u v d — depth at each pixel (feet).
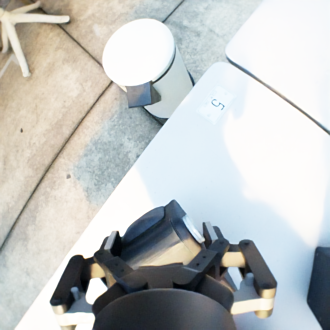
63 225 4.142
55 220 4.206
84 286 0.524
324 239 0.908
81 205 4.060
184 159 1.130
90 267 0.543
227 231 1.042
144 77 2.365
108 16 4.327
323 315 0.675
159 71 2.337
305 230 0.939
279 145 1.010
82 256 0.552
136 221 0.780
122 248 0.729
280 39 1.042
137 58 2.391
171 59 2.357
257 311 0.396
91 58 4.317
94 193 4.003
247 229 1.017
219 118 1.097
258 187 1.021
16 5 5.468
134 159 3.844
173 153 1.149
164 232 0.646
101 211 1.232
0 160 4.842
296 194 0.968
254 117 1.053
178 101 3.219
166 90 2.748
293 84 1.010
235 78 1.094
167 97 2.928
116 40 2.498
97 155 4.052
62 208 4.178
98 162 4.034
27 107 4.713
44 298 1.305
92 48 4.341
